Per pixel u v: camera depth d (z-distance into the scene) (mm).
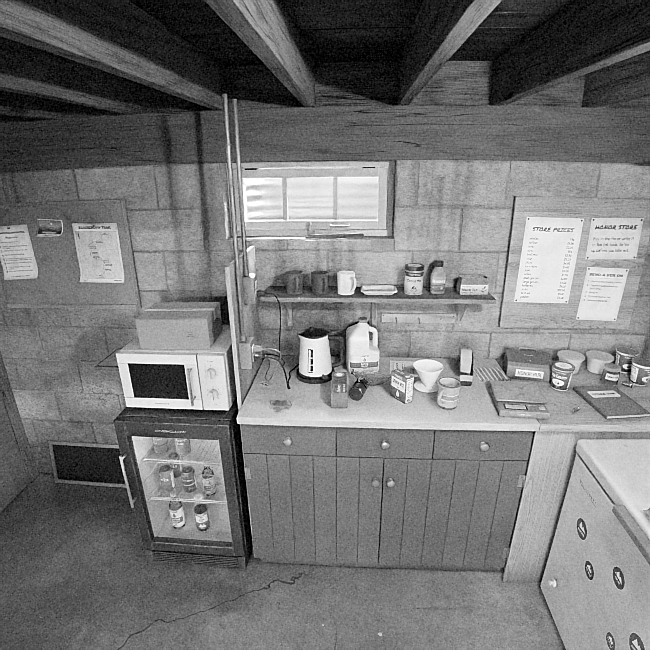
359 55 1719
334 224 2113
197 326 1763
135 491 1906
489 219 1961
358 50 1639
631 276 1964
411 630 1768
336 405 1758
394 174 2011
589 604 1474
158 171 1986
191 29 1334
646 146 1798
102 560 2102
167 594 1933
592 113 1771
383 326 2180
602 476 1437
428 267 2059
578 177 1868
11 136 1966
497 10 1179
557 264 1970
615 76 1551
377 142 1878
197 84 1562
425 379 1840
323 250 2072
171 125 1909
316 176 2041
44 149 1979
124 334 2297
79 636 1730
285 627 1790
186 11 1169
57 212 2072
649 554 1128
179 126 1908
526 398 1724
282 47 1041
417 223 1990
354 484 1822
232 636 1752
